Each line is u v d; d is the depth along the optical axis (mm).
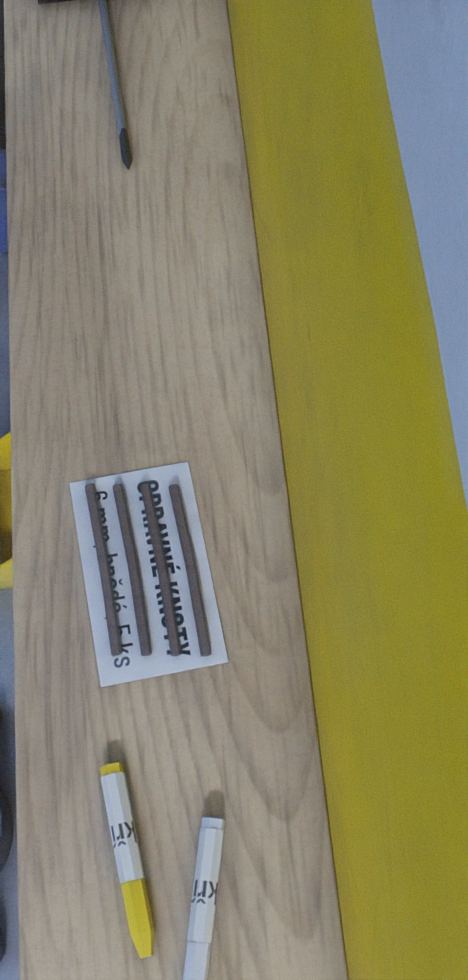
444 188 226
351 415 369
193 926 507
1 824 702
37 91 718
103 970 509
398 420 292
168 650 568
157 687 562
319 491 471
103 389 630
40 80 721
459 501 235
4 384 879
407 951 346
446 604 255
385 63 272
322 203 395
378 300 306
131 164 694
